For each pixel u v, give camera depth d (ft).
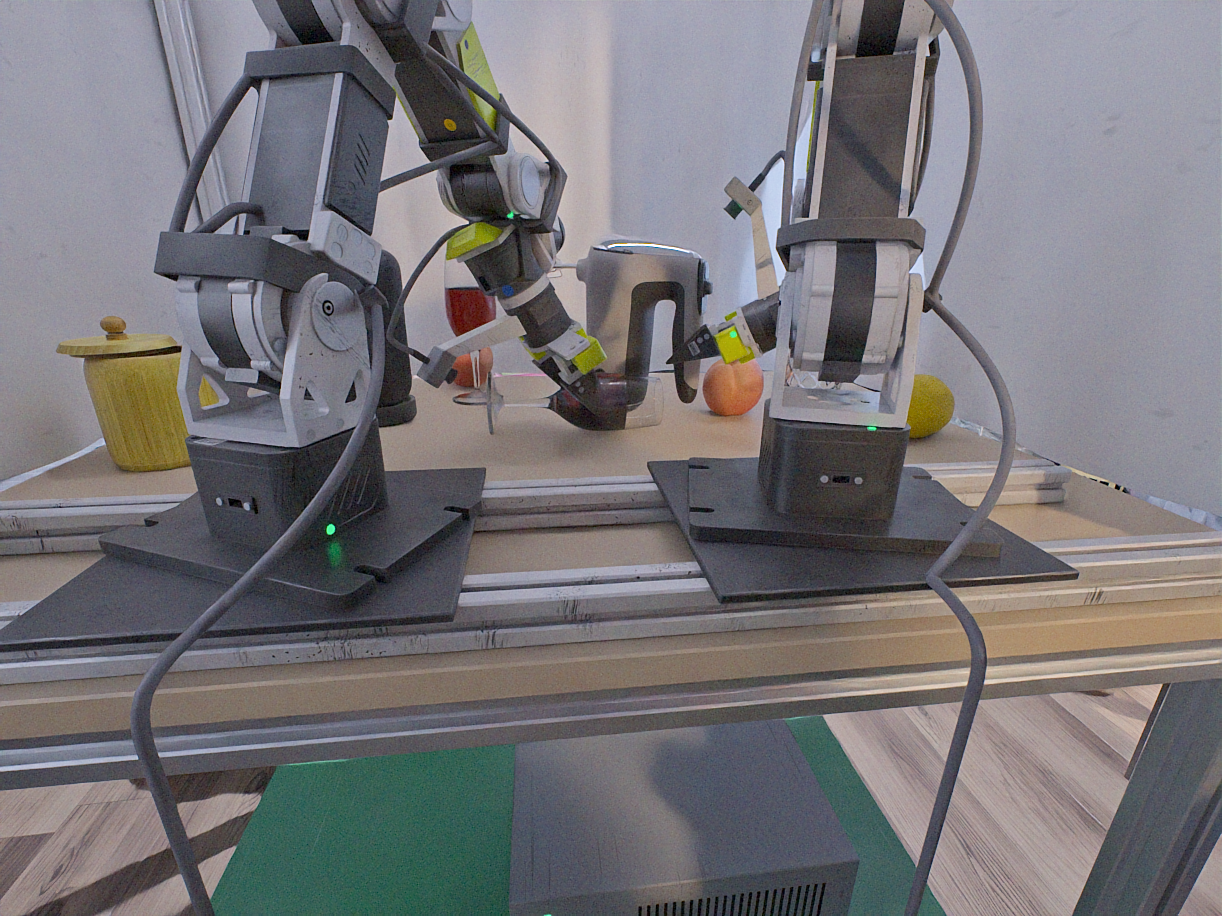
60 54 1.972
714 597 1.024
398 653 0.985
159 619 0.890
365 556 1.018
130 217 2.387
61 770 0.977
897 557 1.082
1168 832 1.453
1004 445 1.001
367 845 2.782
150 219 2.506
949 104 2.438
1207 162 1.499
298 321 0.958
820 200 1.174
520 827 2.317
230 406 1.104
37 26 1.899
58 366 1.948
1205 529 1.469
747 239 3.231
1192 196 1.534
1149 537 1.207
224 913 2.493
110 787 3.955
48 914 3.194
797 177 3.124
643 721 1.096
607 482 1.496
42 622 0.881
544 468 1.869
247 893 2.571
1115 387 1.750
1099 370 1.789
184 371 1.019
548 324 1.942
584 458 1.962
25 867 3.437
